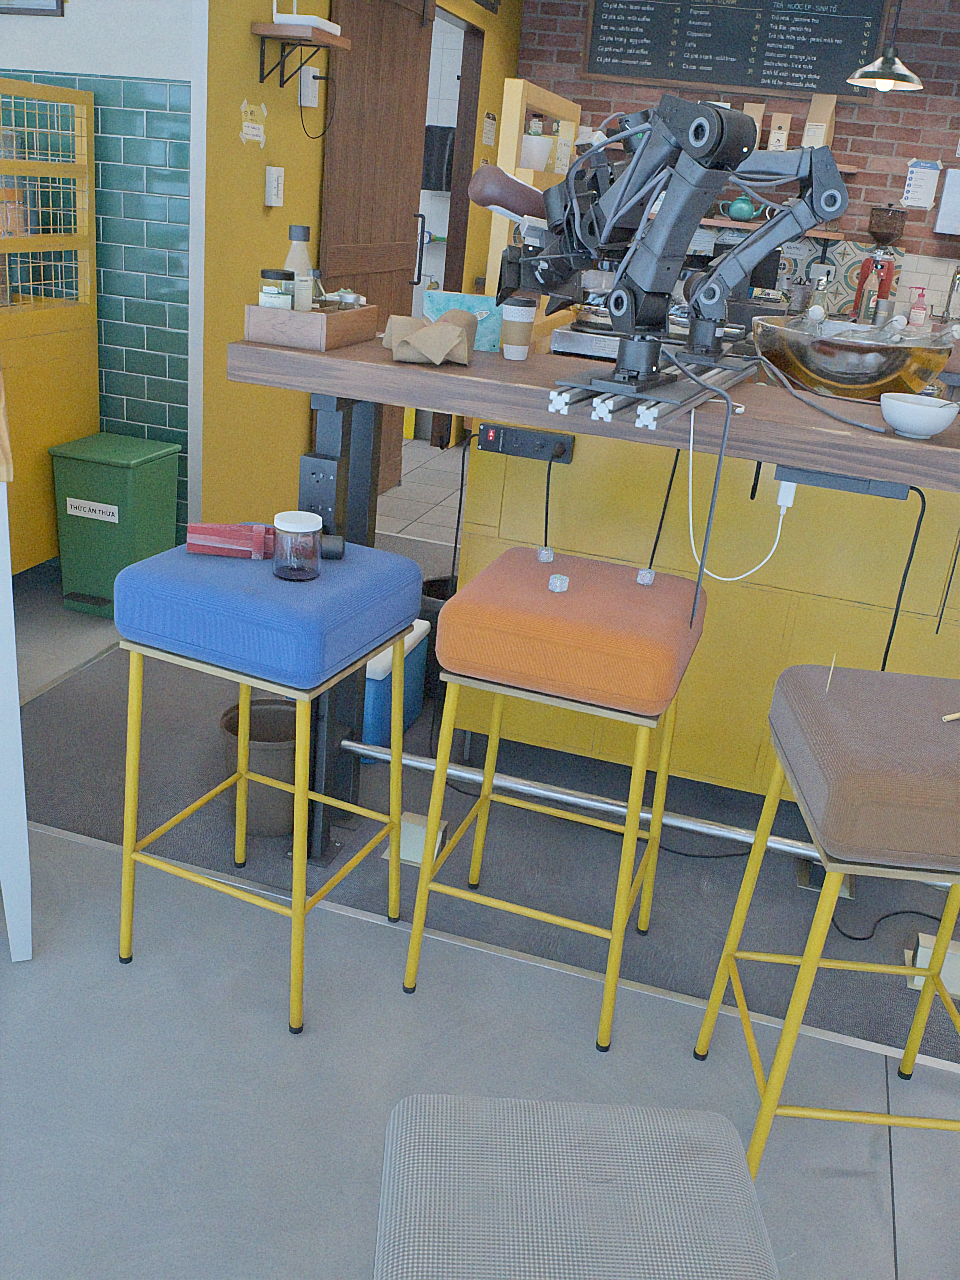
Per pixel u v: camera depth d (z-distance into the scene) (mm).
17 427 3209
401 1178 1084
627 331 1655
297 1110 1731
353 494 2248
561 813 2199
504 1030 1944
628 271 1653
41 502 3383
